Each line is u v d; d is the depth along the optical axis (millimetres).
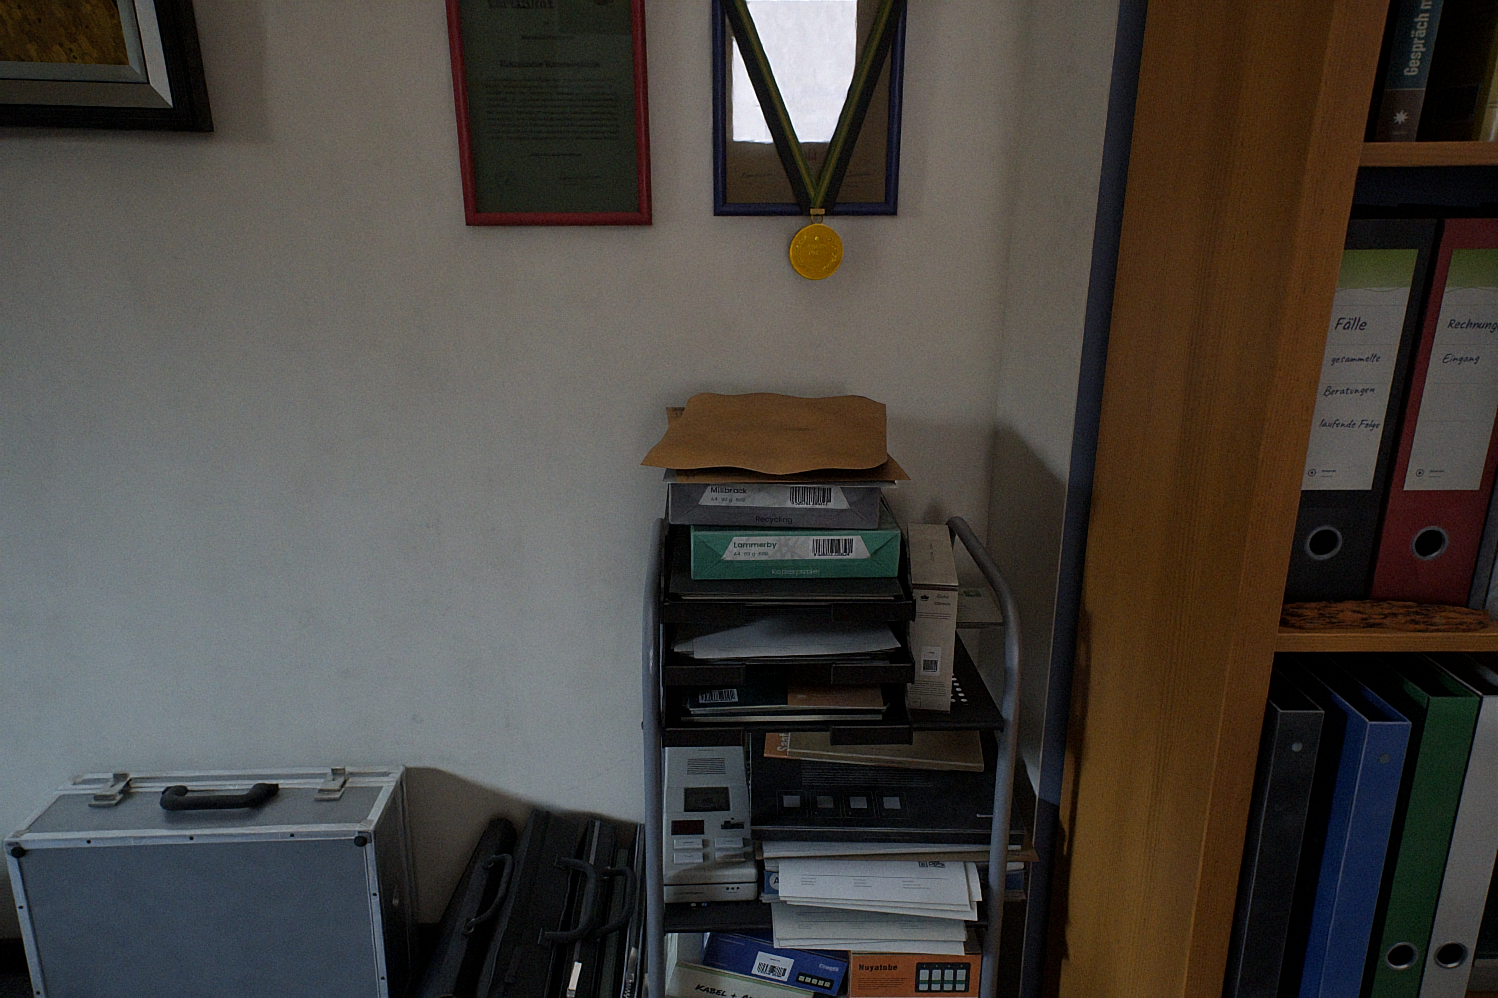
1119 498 1099
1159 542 1004
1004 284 1427
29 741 1568
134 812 1474
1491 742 919
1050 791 1311
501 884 1430
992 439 1490
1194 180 934
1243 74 852
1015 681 1145
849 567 1095
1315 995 943
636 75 1316
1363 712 921
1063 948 1286
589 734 1601
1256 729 894
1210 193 905
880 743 1102
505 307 1412
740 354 1441
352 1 1300
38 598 1506
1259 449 825
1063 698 1274
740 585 1077
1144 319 1037
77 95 1285
